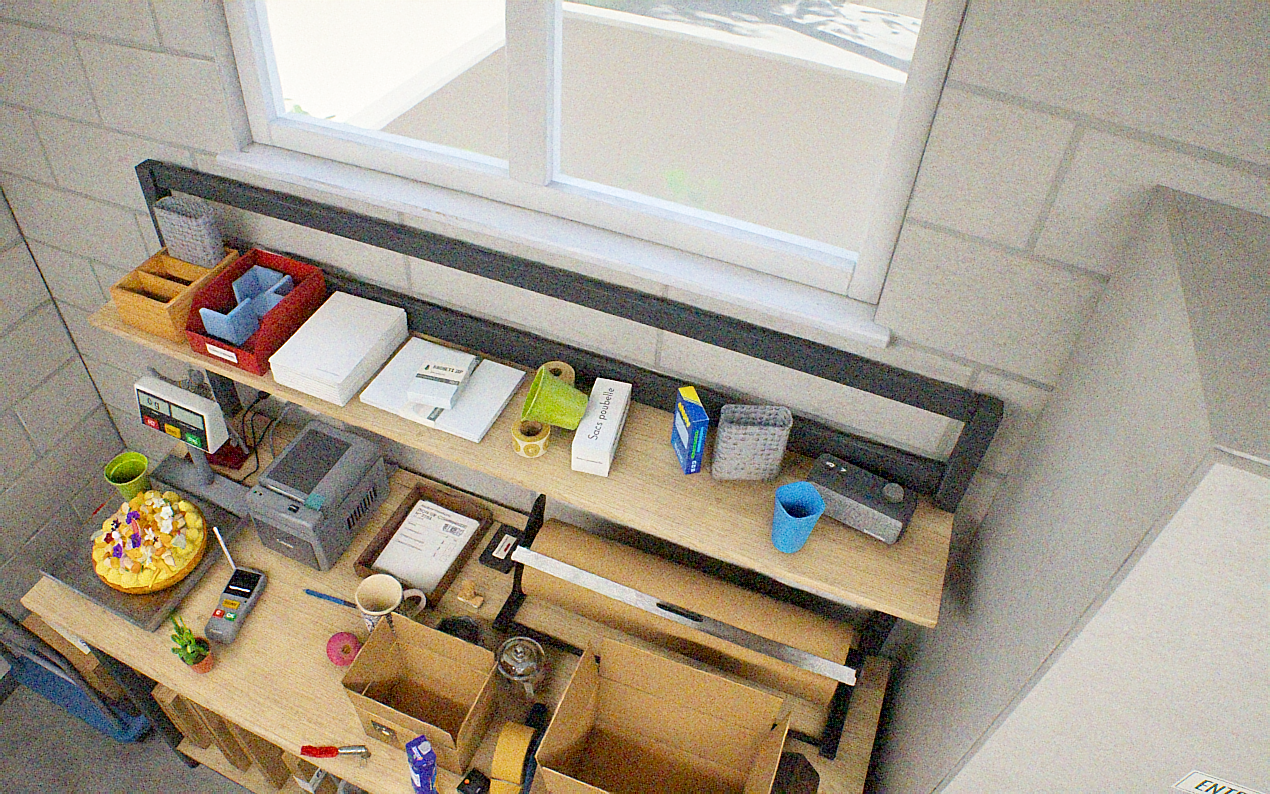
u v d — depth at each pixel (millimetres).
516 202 1401
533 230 1357
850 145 1156
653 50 1170
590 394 1471
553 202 1374
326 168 1465
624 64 1200
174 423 1638
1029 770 979
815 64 1099
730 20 1101
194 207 1649
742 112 1184
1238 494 624
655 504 1306
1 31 1519
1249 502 625
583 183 1364
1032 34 907
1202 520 653
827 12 1047
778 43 1099
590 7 1159
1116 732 872
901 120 1076
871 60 1067
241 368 1452
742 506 1316
